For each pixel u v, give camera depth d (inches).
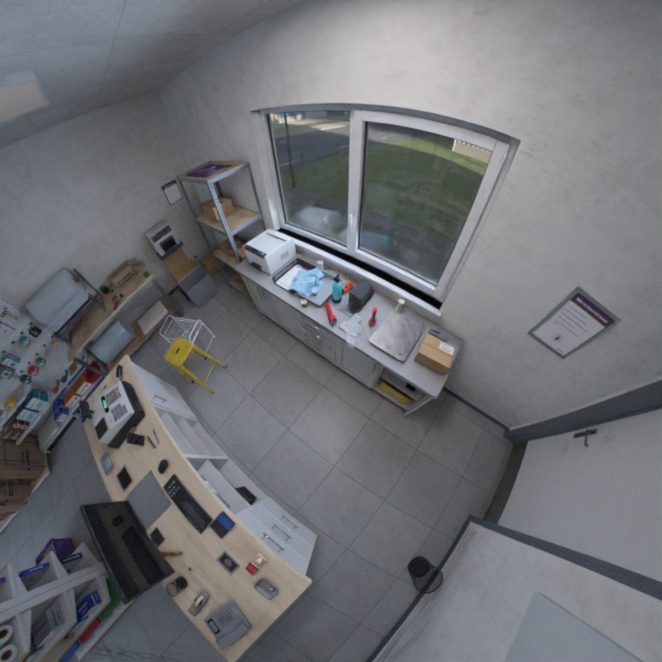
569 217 22.42
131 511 28.28
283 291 71.97
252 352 98.95
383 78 23.91
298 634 35.57
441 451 74.37
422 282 60.70
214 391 88.10
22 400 44.71
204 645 29.06
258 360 96.76
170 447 43.23
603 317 26.32
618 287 21.50
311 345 91.57
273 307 86.97
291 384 90.83
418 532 57.75
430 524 59.03
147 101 47.81
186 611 21.07
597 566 13.78
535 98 14.42
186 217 103.14
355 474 71.30
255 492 63.63
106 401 41.69
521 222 29.50
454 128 26.54
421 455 74.13
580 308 29.62
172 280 117.25
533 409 57.60
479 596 27.99
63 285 51.15
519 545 31.35
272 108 42.09
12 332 39.46
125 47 14.70
